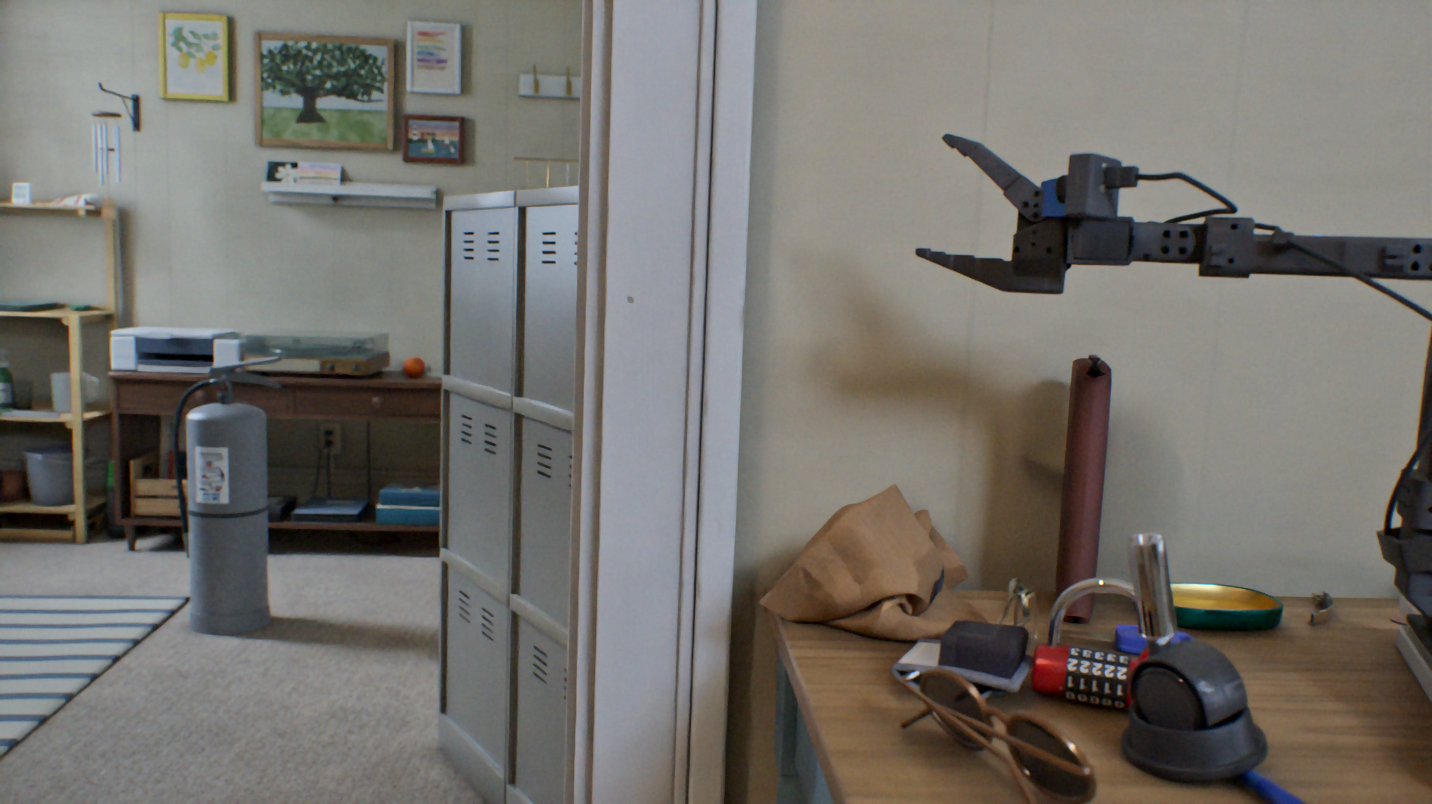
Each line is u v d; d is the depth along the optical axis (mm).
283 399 3909
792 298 942
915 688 705
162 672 2864
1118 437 975
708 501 924
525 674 2098
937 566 842
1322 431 986
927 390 959
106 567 3761
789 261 938
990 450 969
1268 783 581
